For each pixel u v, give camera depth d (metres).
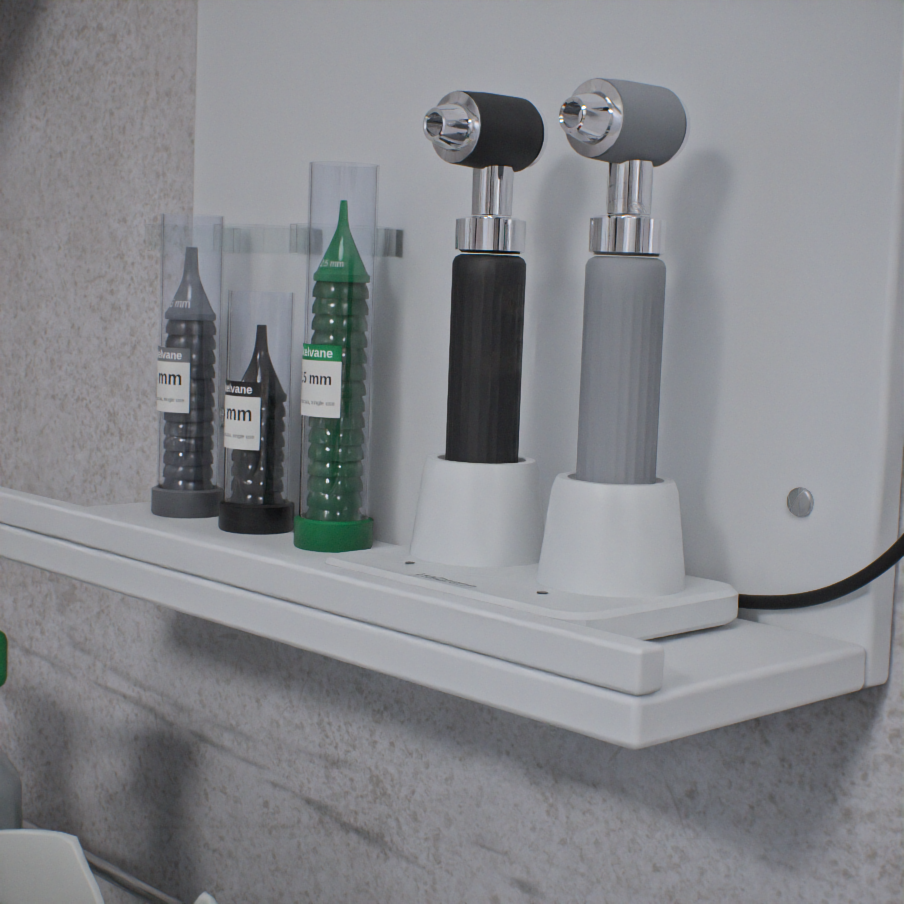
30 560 0.695
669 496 0.531
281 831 0.797
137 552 0.632
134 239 0.870
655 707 0.454
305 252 0.737
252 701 0.810
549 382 0.630
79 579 0.667
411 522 0.693
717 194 0.567
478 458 0.577
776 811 0.580
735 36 0.559
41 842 0.680
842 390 0.534
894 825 0.545
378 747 0.740
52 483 0.945
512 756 0.677
